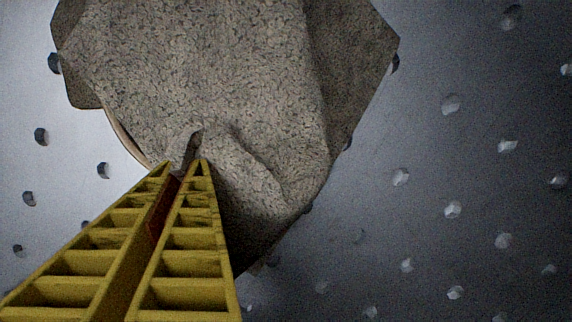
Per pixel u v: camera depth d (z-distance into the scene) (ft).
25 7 0.688
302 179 0.383
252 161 0.357
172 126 0.396
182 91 0.378
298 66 0.358
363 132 0.746
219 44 0.353
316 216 0.838
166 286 0.223
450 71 0.685
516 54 0.665
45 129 0.792
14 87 0.756
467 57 0.673
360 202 0.815
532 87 0.687
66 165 0.826
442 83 0.695
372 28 0.624
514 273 0.867
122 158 0.809
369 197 0.808
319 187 0.392
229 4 0.336
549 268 0.881
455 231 0.830
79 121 0.779
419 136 0.742
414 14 0.649
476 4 0.636
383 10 0.650
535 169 0.755
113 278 0.231
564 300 0.890
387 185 0.793
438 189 0.789
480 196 0.789
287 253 0.887
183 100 0.382
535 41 0.654
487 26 0.649
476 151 0.747
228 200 0.394
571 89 0.684
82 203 0.866
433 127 0.732
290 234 0.863
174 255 0.245
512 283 0.879
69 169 0.830
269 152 0.397
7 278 0.985
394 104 0.718
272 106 0.372
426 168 0.770
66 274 0.262
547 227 0.809
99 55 0.357
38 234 0.914
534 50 0.660
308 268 0.902
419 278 0.892
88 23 0.349
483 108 0.710
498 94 0.697
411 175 0.779
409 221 0.827
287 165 0.400
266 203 0.374
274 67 0.356
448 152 0.752
